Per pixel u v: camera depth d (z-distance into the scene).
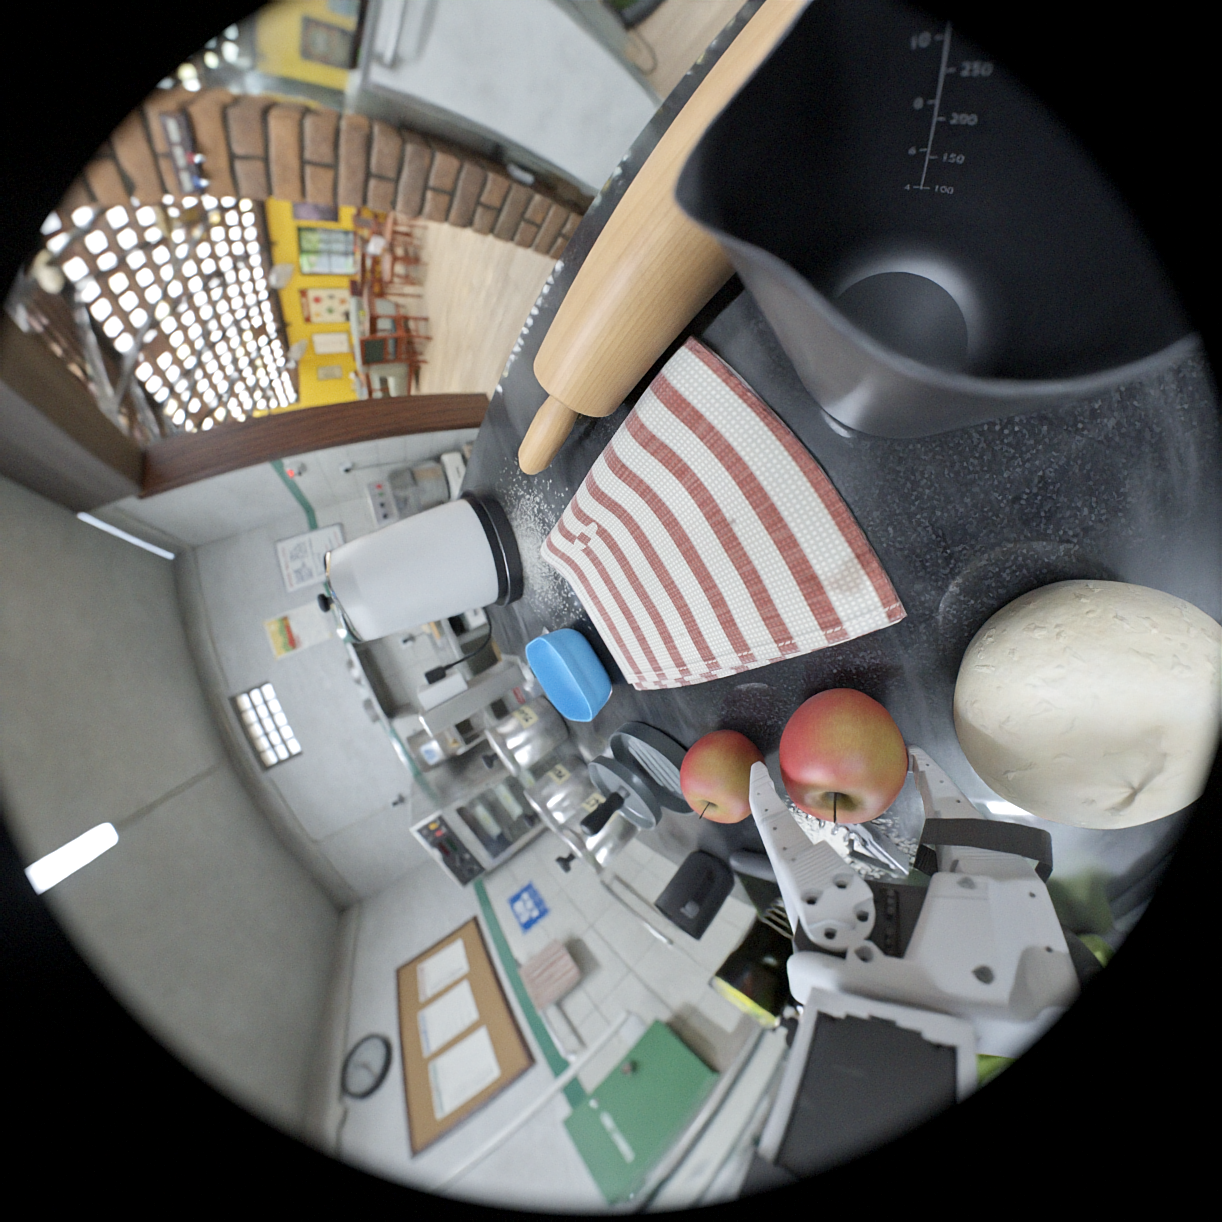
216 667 0.982
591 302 0.087
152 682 0.535
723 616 0.148
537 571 0.312
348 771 1.344
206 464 0.734
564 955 0.627
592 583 0.230
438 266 1.936
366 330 2.267
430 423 1.608
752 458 0.108
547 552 0.244
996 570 0.051
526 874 1.174
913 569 0.076
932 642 0.074
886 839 0.091
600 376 0.113
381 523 1.576
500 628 0.515
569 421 0.157
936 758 0.073
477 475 0.360
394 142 0.257
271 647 1.266
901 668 0.086
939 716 0.073
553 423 0.156
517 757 0.375
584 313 0.092
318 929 0.629
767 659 0.135
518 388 0.228
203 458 0.723
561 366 0.113
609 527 0.193
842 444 0.085
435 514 0.302
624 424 0.150
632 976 0.522
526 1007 0.440
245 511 1.150
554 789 0.402
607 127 0.352
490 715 1.517
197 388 2.034
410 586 0.262
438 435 1.750
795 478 0.099
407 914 0.920
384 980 0.493
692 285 0.075
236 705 1.031
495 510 0.318
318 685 1.408
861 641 0.099
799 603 0.112
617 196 0.095
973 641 0.056
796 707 0.132
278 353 3.798
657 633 0.193
